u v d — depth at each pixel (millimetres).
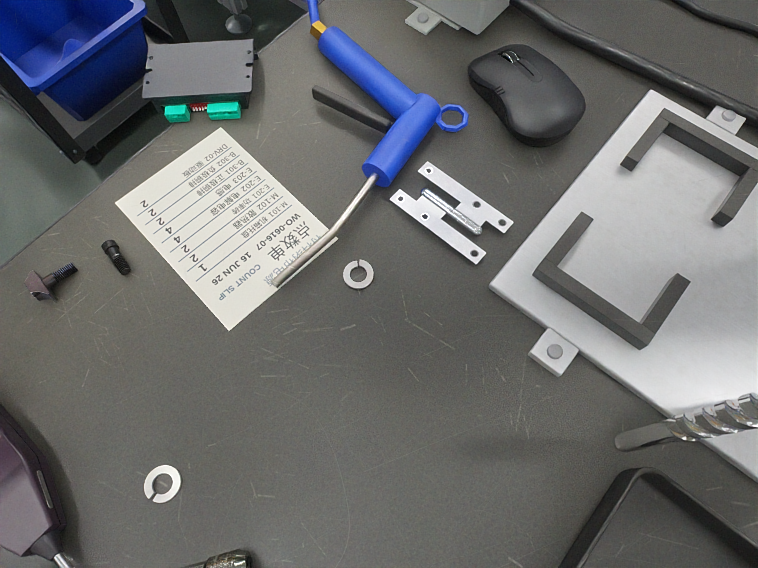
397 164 382
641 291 353
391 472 319
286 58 447
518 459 321
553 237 369
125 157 1321
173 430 331
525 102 388
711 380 329
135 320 359
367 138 414
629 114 409
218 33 1476
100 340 354
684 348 337
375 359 346
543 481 316
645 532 302
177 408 336
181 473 321
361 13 465
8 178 1303
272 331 355
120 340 354
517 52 412
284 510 312
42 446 329
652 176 387
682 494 287
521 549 302
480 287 364
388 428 329
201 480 320
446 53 446
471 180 397
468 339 350
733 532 279
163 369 346
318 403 336
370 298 363
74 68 1095
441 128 416
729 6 461
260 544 306
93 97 1187
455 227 382
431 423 330
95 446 328
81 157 1185
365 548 304
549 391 336
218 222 386
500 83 399
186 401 338
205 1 1524
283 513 312
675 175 387
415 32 455
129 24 1114
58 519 302
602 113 419
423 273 369
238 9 1396
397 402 335
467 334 352
